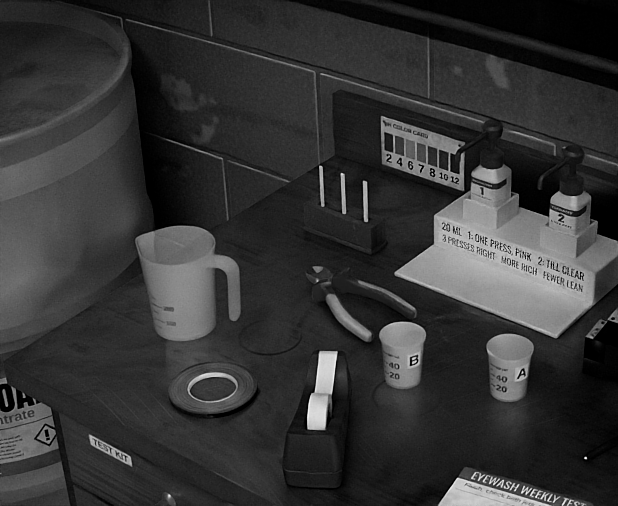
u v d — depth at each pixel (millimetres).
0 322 2026
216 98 2213
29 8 2286
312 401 1503
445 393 1610
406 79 1945
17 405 2121
